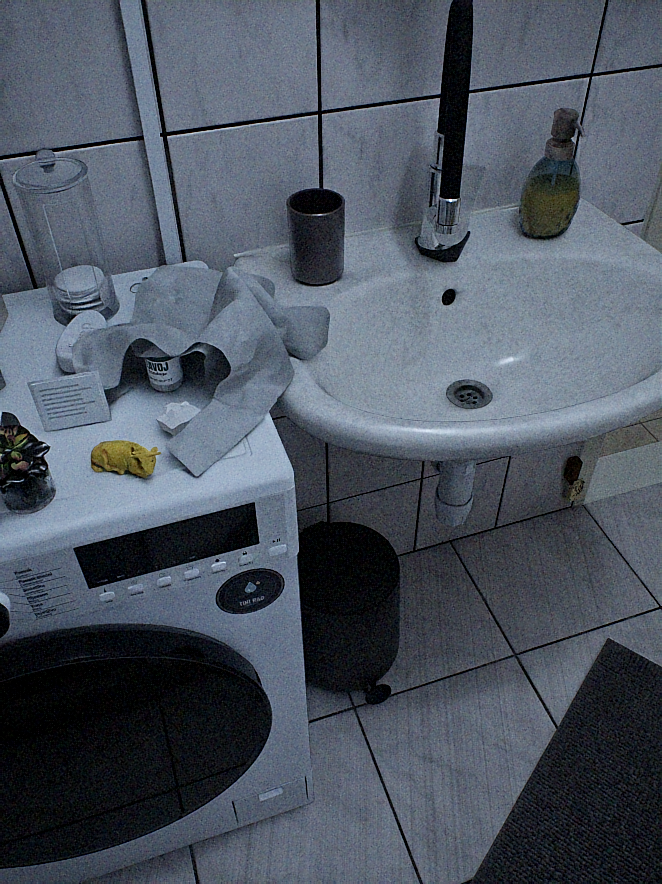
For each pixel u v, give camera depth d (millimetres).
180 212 1026
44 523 700
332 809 1333
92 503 717
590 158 1182
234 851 1286
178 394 829
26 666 756
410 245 1112
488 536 1767
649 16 1056
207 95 937
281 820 1321
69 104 894
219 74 925
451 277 1089
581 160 1179
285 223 1087
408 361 1121
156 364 804
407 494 1592
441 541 1749
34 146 912
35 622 769
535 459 1656
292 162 1030
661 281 1049
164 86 914
